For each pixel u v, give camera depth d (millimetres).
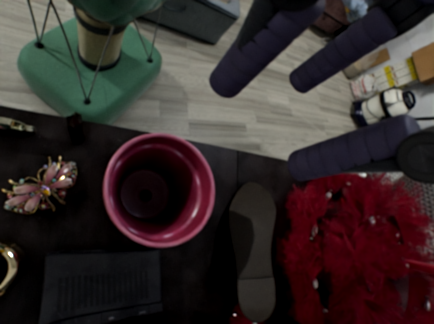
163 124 1097
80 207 314
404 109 1760
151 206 360
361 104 2066
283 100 1601
